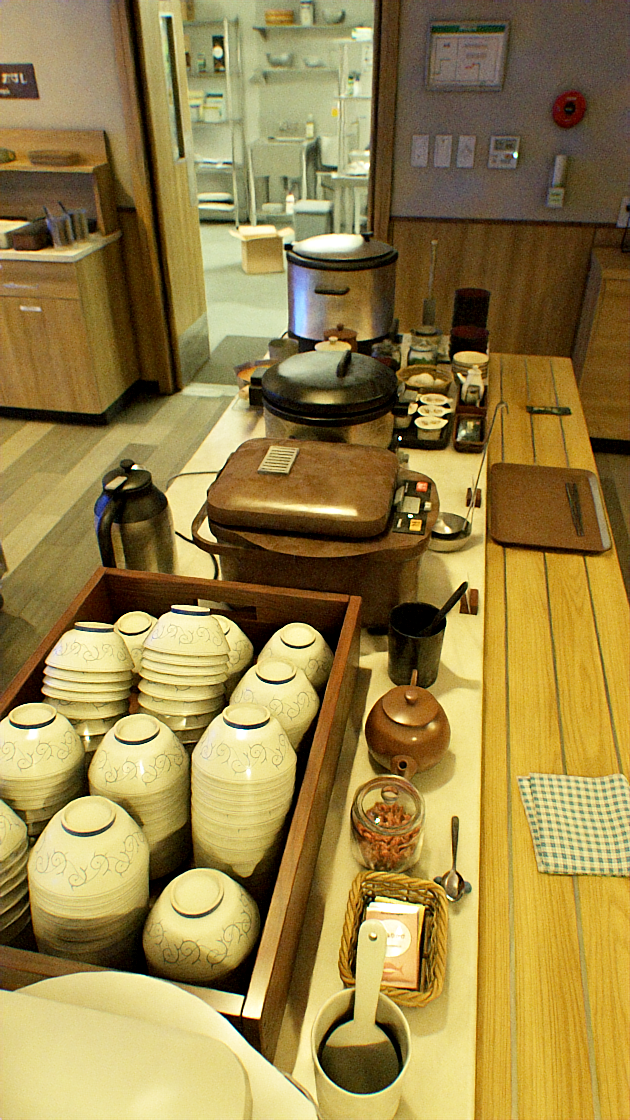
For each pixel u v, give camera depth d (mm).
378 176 3354
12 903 755
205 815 792
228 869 806
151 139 3501
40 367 3656
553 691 1211
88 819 719
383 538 1145
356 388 1419
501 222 3370
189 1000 580
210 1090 487
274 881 834
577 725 1150
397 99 3183
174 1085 484
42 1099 475
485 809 1026
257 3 7084
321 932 834
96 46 3290
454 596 1070
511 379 2325
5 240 3349
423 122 3212
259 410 2015
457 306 2355
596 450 3559
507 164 3224
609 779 1041
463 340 2119
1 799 830
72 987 589
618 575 1472
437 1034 748
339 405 1400
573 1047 783
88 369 3611
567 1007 815
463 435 1814
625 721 1157
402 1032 662
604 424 3419
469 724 1086
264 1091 530
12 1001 536
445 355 2336
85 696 933
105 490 1215
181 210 3919
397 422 1882
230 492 1160
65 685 933
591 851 960
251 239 6123
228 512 1148
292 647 1041
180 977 684
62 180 3620
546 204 3251
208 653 937
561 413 2096
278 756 788
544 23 2943
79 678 932
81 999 581
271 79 7414
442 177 3317
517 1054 778
